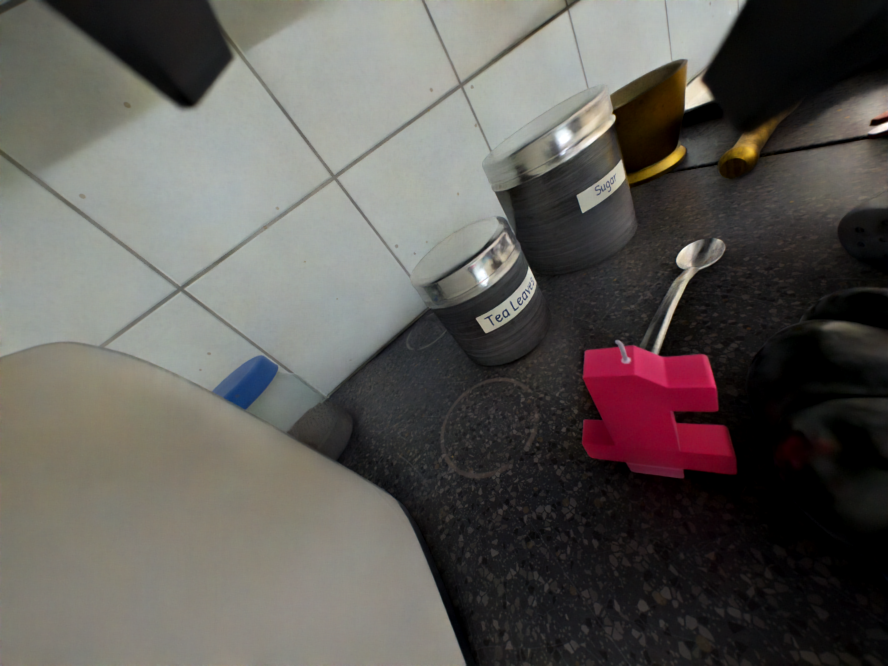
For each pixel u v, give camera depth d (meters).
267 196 0.302
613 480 0.146
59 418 0.068
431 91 0.342
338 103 0.306
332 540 0.106
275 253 0.320
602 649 0.109
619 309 0.224
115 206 0.257
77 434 0.068
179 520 0.070
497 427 0.206
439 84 0.343
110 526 0.059
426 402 0.270
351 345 0.388
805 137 0.250
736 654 0.093
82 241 0.254
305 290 0.344
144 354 0.295
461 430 0.222
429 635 0.109
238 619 0.064
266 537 0.085
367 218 0.351
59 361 0.082
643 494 0.135
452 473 0.199
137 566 0.058
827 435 0.080
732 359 0.156
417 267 0.247
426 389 0.284
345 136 0.317
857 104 0.244
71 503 0.058
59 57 0.221
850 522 0.074
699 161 0.313
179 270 0.288
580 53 0.412
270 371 0.252
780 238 0.193
